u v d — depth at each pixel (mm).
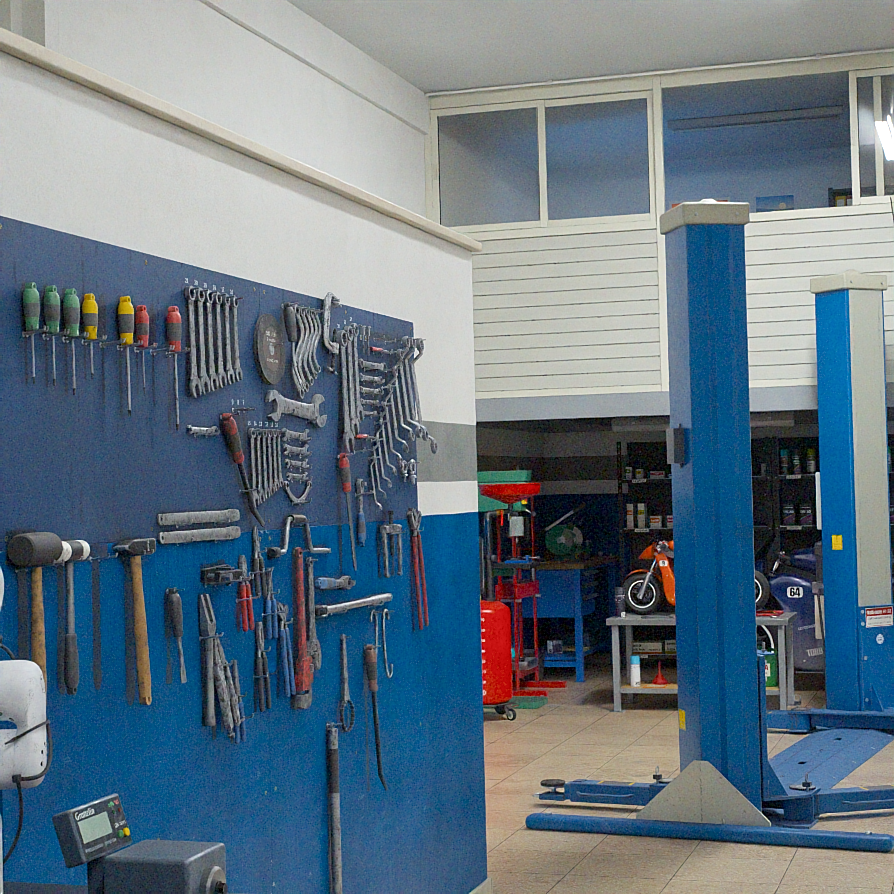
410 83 11142
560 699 11867
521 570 13216
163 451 3823
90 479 3509
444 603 5805
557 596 12992
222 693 4022
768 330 10814
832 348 10060
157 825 3741
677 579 7500
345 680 4811
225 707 4030
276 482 4396
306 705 4492
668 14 9647
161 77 7827
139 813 3664
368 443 5089
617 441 14169
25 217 3335
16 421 3248
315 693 4632
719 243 7292
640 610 11371
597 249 11147
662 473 13678
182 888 2613
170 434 3858
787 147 13629
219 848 2720
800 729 9958
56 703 3354
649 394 11020
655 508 14048
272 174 4507
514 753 9541
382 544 5127
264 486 4324
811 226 10745
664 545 11174
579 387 11175
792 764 8703
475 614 6148
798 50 10536
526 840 7207
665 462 14029
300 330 4590
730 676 7249
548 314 11238
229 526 4142
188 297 3945
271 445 4400
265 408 4371
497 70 10851
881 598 10018
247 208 4347
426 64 10651
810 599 11853
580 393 11154
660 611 14023
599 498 14207
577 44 10257
